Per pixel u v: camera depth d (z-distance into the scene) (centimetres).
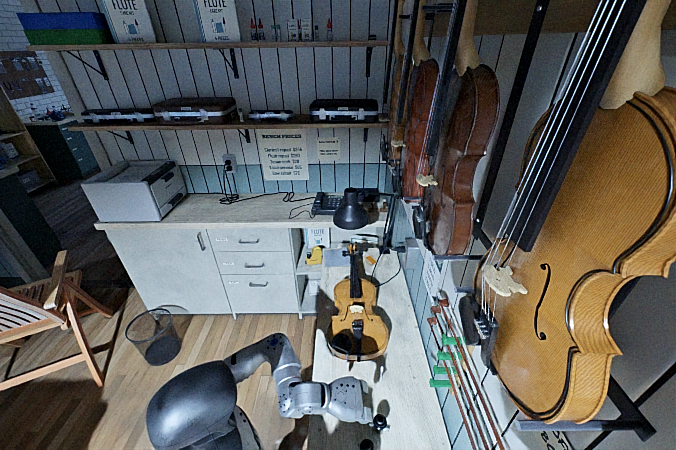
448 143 47.6
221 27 130.5
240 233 177.2
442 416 85.2
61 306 180.3
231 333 212.5
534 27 41.1
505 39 52.8
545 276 25.6
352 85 166.3
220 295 206.0
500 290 27.5
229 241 180.4
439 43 88.0
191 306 212.1
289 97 169.7
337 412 60.7
